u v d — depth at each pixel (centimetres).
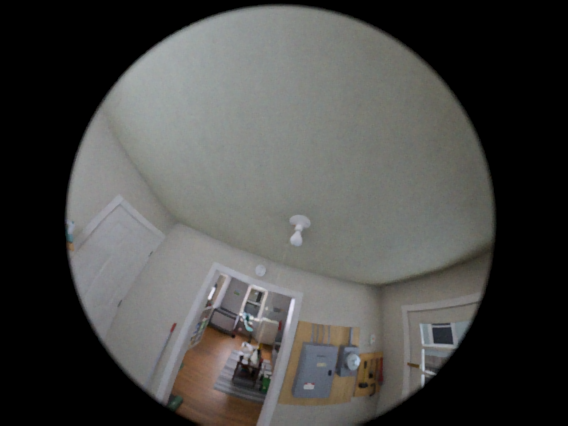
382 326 88.4
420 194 25.7
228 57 13.1
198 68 14.6
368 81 12.4
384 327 86.1
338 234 58.0
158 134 33.4
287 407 37.7
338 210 45.5
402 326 66.8
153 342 47.5
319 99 19.2
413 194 27.1
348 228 52.1
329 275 121.2
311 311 99.1
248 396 80.6
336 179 35.3
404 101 11.8
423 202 27.0
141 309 60.1
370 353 68.3
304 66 13.9
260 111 24.6
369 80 12.1
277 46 11.0
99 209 36.1
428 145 15.3
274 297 453.5
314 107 21.0
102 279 37.9
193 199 72.3
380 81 11.3
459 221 22.0
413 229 37.4
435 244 37.3
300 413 33.6
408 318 65.5
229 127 29.6
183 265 102.3
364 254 66.4
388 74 9.4
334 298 109.7
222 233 107.5
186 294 86.0
